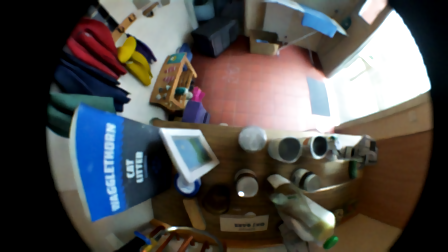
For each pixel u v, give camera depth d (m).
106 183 0.090
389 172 0.167
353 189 0.346
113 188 0.104
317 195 0.353
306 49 1.543
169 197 0.347
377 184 0.230
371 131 0.619
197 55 1.464
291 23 1.112
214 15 1.412
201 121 1.096
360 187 0.344
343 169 0.370
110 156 0.115
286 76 1.405
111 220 0.130
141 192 0.190
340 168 0.371
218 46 1.294
